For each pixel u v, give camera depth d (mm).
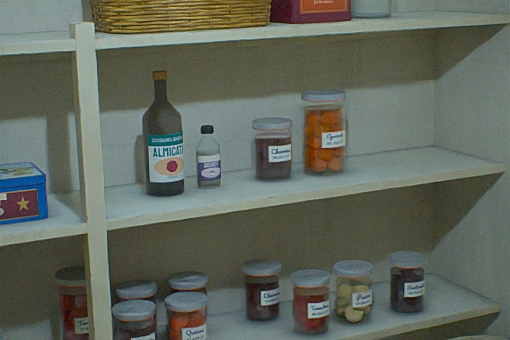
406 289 2324
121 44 1849
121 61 2166
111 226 1908
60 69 2108
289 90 2370
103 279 1919
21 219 1901
